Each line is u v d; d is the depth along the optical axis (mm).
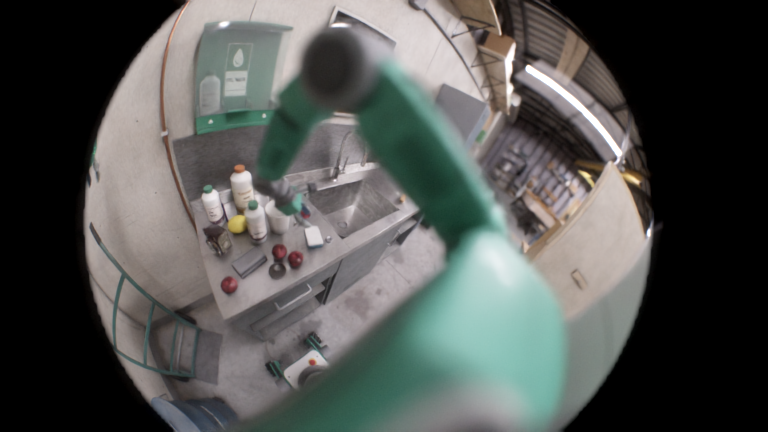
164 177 398
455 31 792
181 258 641
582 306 853
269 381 816
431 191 186
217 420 293
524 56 1503
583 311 93
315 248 715
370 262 1335
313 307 1231
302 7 325
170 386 332
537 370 52
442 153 155
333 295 1240
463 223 191
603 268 665
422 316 73
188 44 169
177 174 443
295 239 711
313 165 987
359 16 470
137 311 405
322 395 59
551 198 6066
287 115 208
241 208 644
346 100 152
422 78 1041
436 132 146
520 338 68
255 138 628
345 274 1051
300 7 321
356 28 102
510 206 5843
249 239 627
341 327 1292
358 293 1565
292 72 533
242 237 620
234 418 439
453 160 154
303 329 1180
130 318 326
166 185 421
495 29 610
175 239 566
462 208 180
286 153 283
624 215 421
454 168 159
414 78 135
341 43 112
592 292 763
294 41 432
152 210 403
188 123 373
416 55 838
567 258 990
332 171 1118
